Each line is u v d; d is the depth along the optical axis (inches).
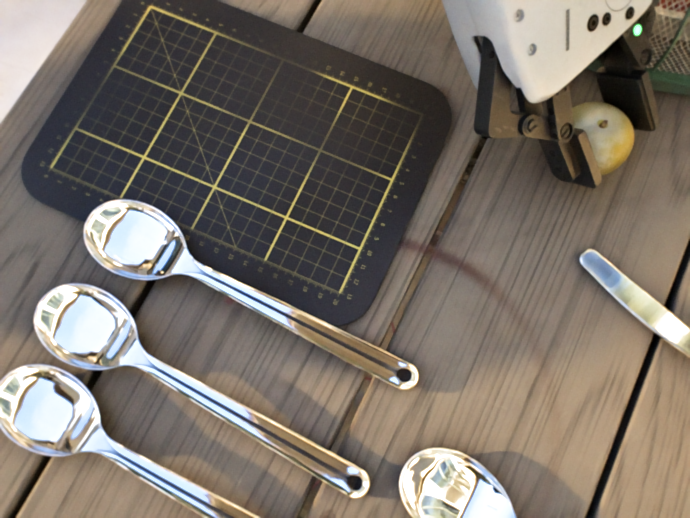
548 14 11.01
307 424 13.69
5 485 13.30
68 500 13.26
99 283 14.41
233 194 14.86
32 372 13.66
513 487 13.38
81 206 14.75
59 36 24.73
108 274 14.47
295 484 13.38
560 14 11.13
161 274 13.97
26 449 13.49
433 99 15.53
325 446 13.58
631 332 14.23
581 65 11.98
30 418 13.56
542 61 11.40
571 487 13.39
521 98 13.07
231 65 15.72
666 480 13.46
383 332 14.22
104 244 14.34
